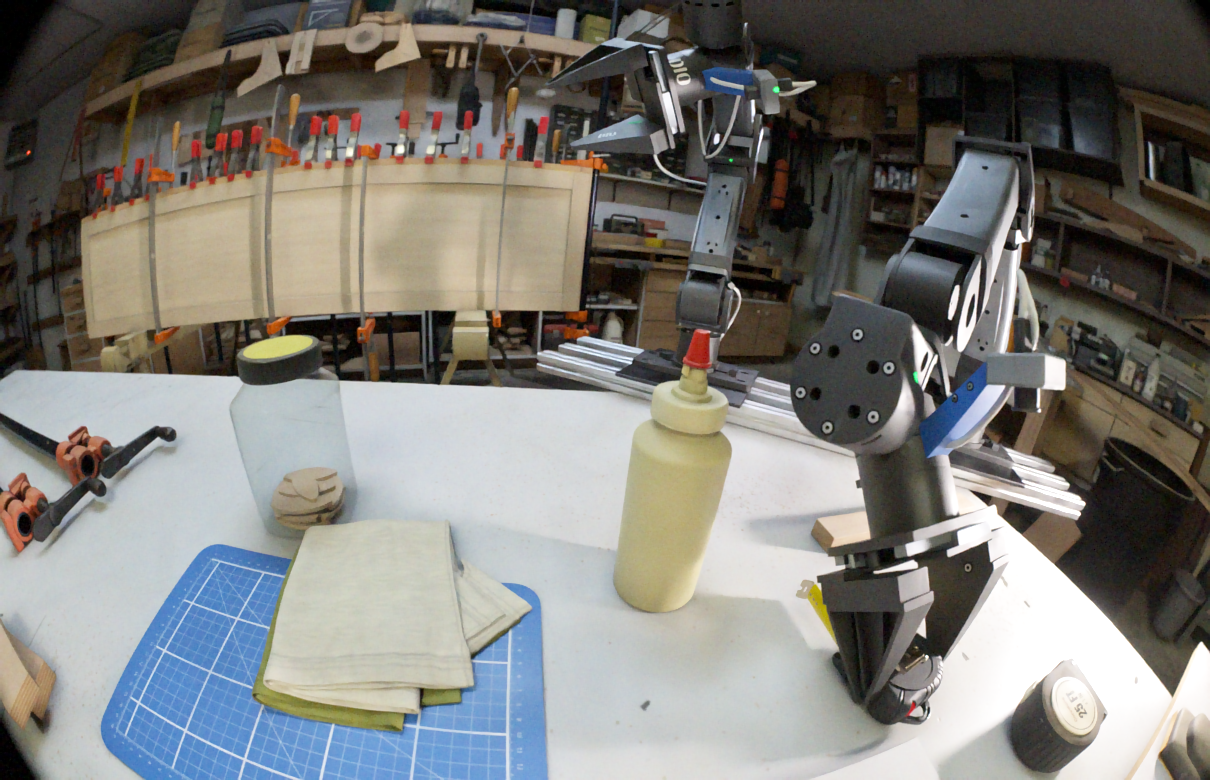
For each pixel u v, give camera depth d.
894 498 0.217
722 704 0.215
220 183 0.810
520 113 2.673
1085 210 1.448
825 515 0.412
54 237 1.035
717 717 0.206
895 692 0.187
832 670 0.236
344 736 0.151
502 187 1.163
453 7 1.737
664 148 0.413
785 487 0.459
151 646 0.131
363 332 1.079
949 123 2.260
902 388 0.167
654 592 0.274
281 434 0.420
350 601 0.223
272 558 0.251
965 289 0.202
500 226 1.108
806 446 0.562
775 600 0.300
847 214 2.923
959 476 0.483
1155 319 1.071
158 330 0.805
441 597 0.250
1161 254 0.900
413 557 0.274
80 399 0.344
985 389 0.171
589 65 0.333
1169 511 0.584
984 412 0.189
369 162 0.989
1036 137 1.446
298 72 1.502
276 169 0.880
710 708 0.212
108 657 0.098
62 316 1.335
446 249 1.182
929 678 0.192
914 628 0.176
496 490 0.398
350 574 0.244
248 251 0.943
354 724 0.159
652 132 0.394
